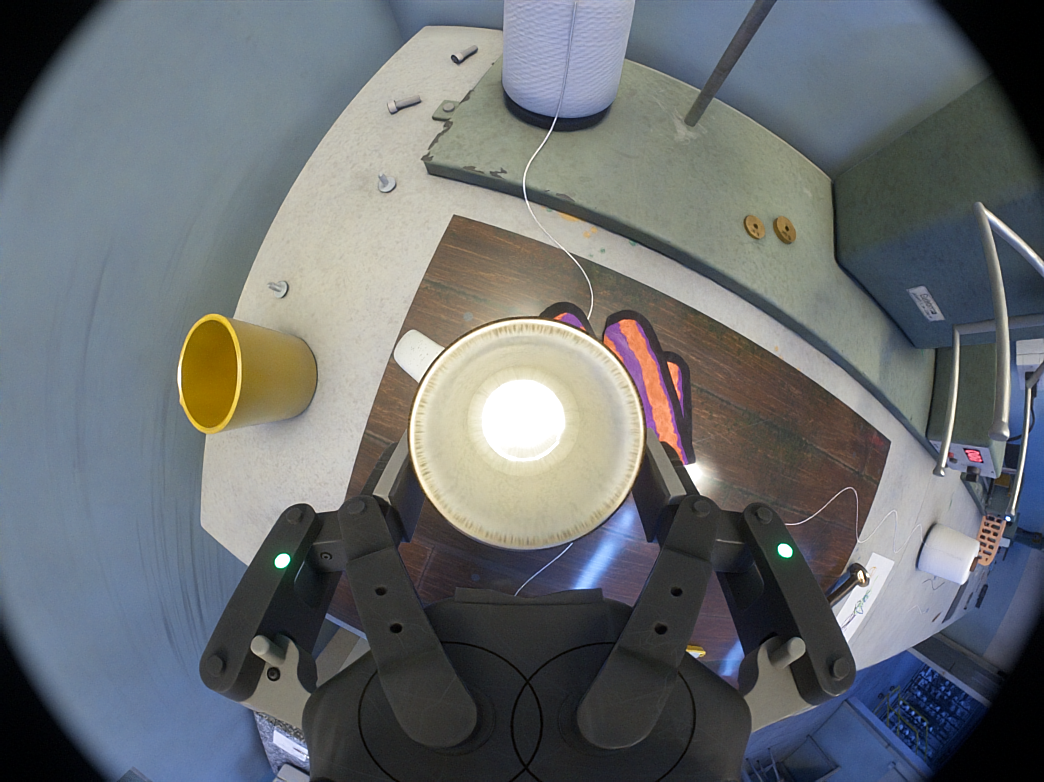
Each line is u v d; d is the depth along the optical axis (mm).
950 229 70
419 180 242
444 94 241
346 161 243
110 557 126
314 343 244
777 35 113
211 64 94
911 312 173
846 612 235
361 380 243
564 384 186
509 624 53
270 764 359
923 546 222
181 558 249
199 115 122
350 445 243
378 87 242
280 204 285
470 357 108
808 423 236
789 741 1113
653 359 232
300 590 70
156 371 196
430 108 242
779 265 216
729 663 238
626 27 116
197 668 233
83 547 90
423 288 241
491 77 219
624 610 54
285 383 199
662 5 148
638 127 217
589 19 106
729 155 216
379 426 242
